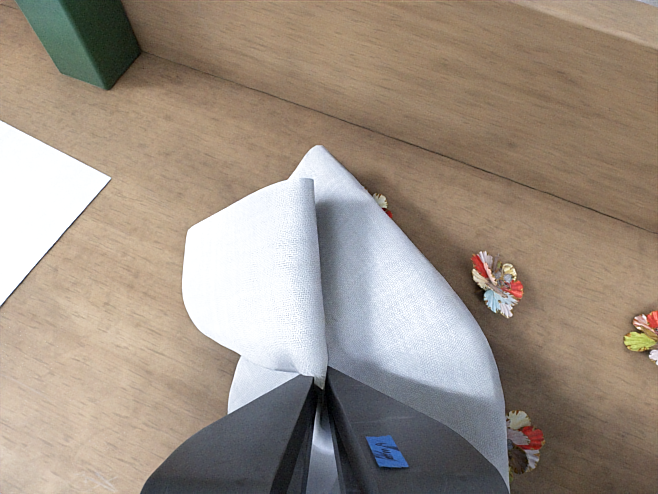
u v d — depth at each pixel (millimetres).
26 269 175
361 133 210
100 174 195
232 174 198
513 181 202
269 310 134
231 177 197
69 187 191
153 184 194
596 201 190
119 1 200
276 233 137
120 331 167
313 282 135
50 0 173
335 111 209
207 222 163
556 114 162
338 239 166
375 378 146
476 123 181
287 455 82
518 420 145
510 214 195
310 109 215
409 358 143
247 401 139
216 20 189
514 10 137
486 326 173
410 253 152
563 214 196
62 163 196
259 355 139
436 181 200
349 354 148
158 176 196
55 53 204
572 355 169
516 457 143
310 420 122
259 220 142
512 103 166
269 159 202
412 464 72
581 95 152
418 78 174
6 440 149
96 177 194
